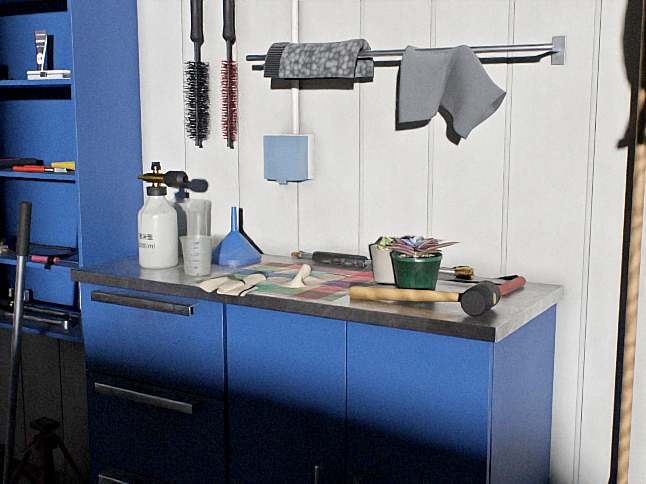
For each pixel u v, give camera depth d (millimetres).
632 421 1898
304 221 2277
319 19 2172
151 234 2123
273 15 2241
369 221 2175
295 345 1824
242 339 1897
